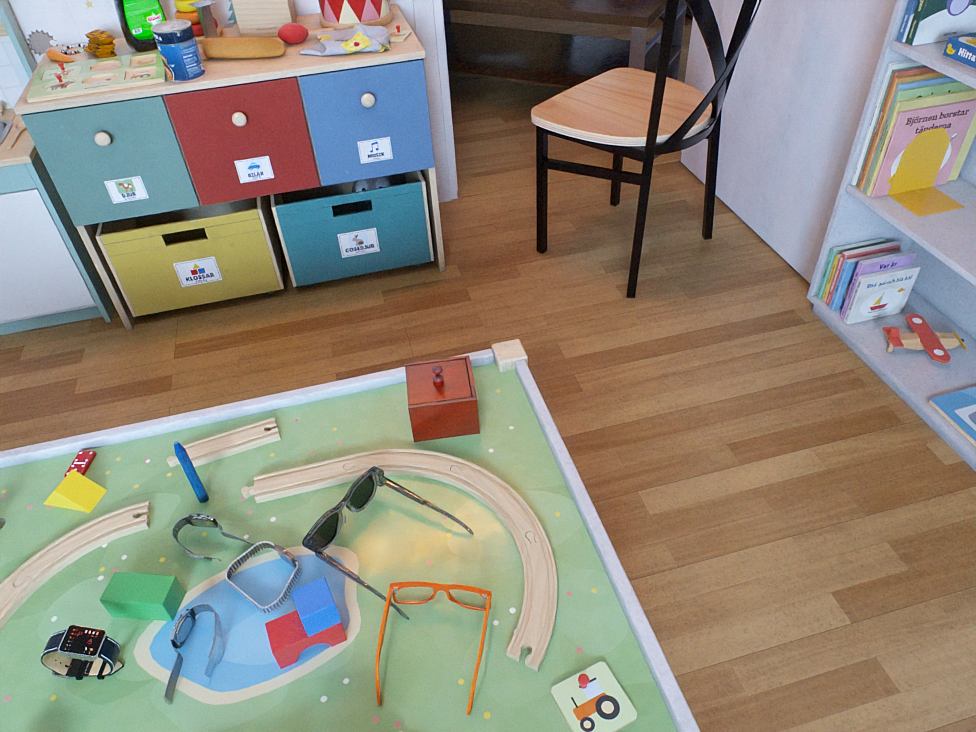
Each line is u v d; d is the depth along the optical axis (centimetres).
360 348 197.5
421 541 95.1
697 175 258.4
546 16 274.0
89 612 89.5
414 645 84.4
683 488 157.0
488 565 91.9
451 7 288.2
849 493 154.0
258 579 91.9
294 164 188.0
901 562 141.2
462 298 212.5
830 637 130.6
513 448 106.5
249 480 104.2
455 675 81.5
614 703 77.9
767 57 205.8
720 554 144.4
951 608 133.6
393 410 113.5
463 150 285.8
